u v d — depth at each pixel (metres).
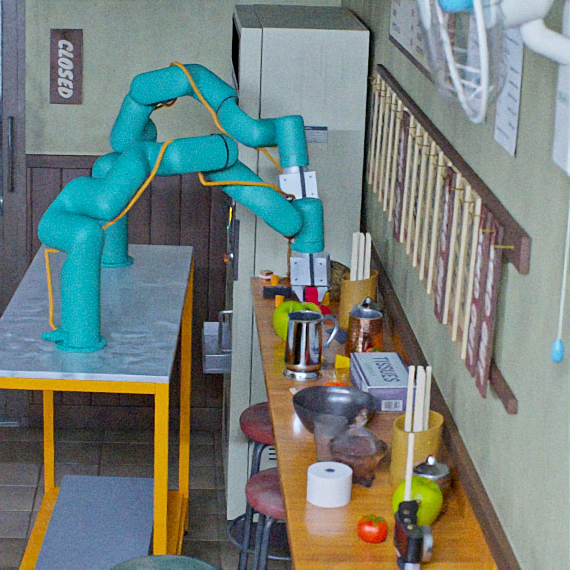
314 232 3.933
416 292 3.575
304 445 3.179
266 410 4.265
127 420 5.692
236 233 4.498
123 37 5.307
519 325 2.501
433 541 2.760
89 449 5.505
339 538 2.760
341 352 3.760
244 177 3.826
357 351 3.694
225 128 4.008
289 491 2.952
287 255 4.298
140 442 5.589
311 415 3.151
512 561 2.466
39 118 5.369
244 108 4.396
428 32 2.009
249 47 4.347
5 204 5.512
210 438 5.651
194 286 5.575
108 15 5.282
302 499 2.919
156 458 3.566
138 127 4.245
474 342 2.715
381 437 3.236
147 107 4.224
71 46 5.281
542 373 2.337
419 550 2.614
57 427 5.683
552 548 2.246
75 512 4.400
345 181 4.472
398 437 2.951
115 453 5.479
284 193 3.890
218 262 5.555
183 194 5.476
